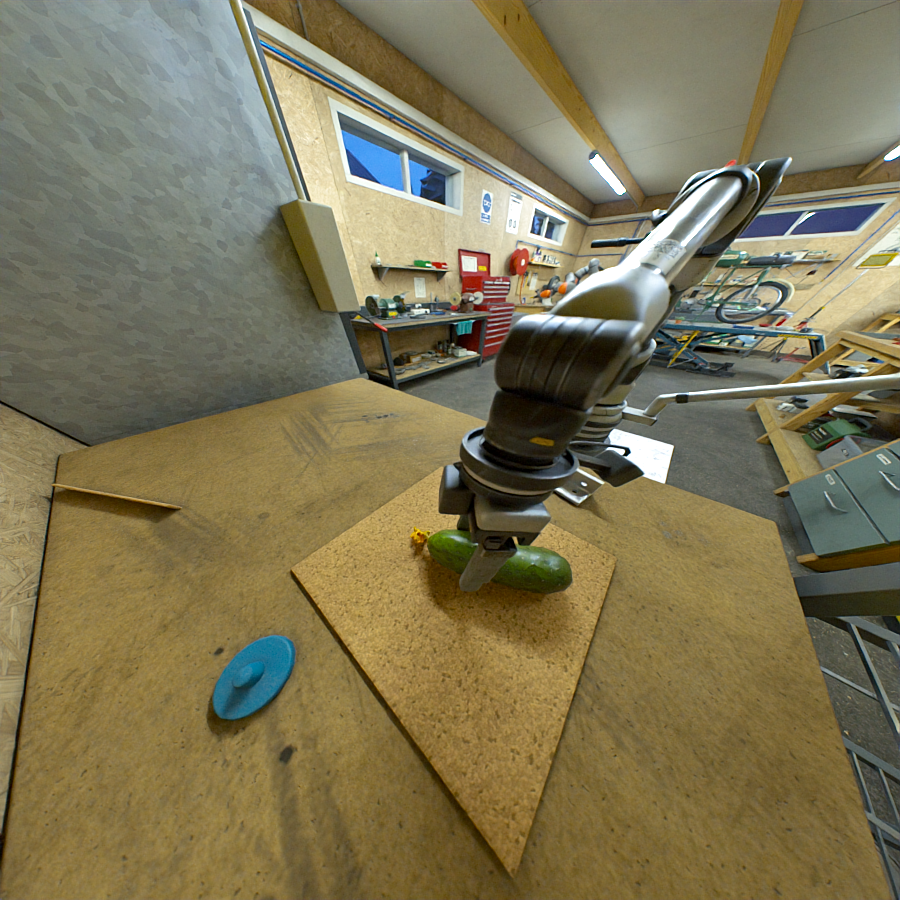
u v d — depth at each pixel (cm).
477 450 13.3
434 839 12.1
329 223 49.4
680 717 15.7
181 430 45.4
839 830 12.5
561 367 8.4
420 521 28.1
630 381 40.9
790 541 108.8
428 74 167.5
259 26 112.2
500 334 341.1
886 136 227.7
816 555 94.5
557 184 325.1
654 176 315.2
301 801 13.0
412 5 126.5
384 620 19.7
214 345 53.2
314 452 39.9
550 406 10.0
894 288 311.9
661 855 11.9
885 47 144.9
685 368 334.8
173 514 28.9
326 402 56.9
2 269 33.2
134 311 43.0
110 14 29.6
